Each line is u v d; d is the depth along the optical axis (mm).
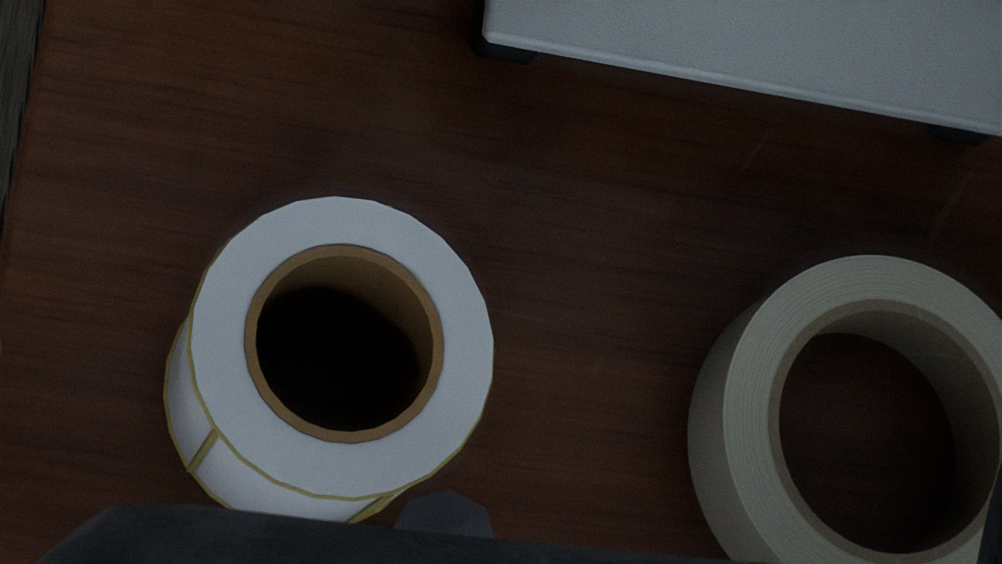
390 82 487
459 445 393
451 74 493
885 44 488
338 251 402
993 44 497
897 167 520
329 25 488
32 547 412
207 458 407
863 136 521
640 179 496
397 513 440
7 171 1032
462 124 488
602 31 466
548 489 453
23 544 412
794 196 507
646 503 459
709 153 505
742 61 474
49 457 422
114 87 464
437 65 492
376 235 407
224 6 482
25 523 414
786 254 499
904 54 488
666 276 486
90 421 428
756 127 512
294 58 482
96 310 440
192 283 449
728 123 510
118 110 462
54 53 463
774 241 499
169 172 459
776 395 454
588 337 473
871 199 513
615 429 465
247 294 393
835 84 478
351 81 484
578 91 501
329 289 428
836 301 469
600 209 489
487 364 402
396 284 408
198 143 465
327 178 471
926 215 516
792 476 473
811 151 514
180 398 410
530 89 497
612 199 491
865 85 481
